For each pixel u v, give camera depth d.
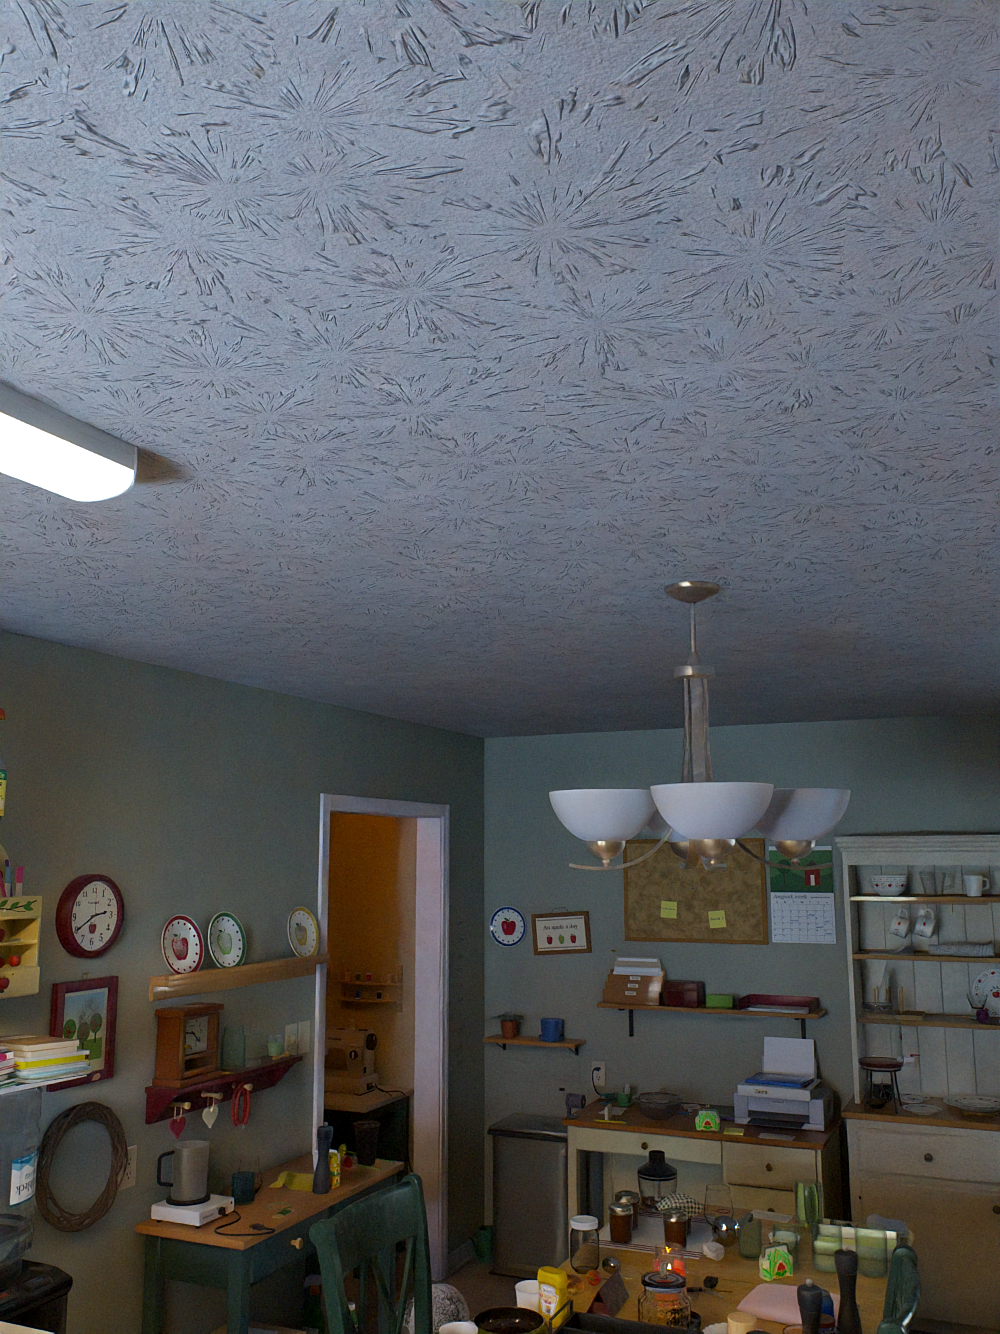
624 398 1.569
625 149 1.018
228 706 4.038
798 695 4.442
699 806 2.272
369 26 0.867
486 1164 5.634
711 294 1.280
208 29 0.869
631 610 2.911
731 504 2.040
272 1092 4.116
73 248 1.181
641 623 3.073
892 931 4.861
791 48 0.891
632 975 5.384
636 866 5.528
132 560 2.413
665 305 1.305
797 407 1.602
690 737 2.627
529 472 1.869
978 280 1.250
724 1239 3.260
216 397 1.562
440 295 1.281
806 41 0.884
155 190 1.079
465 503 2.031
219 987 3.862
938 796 5.037
